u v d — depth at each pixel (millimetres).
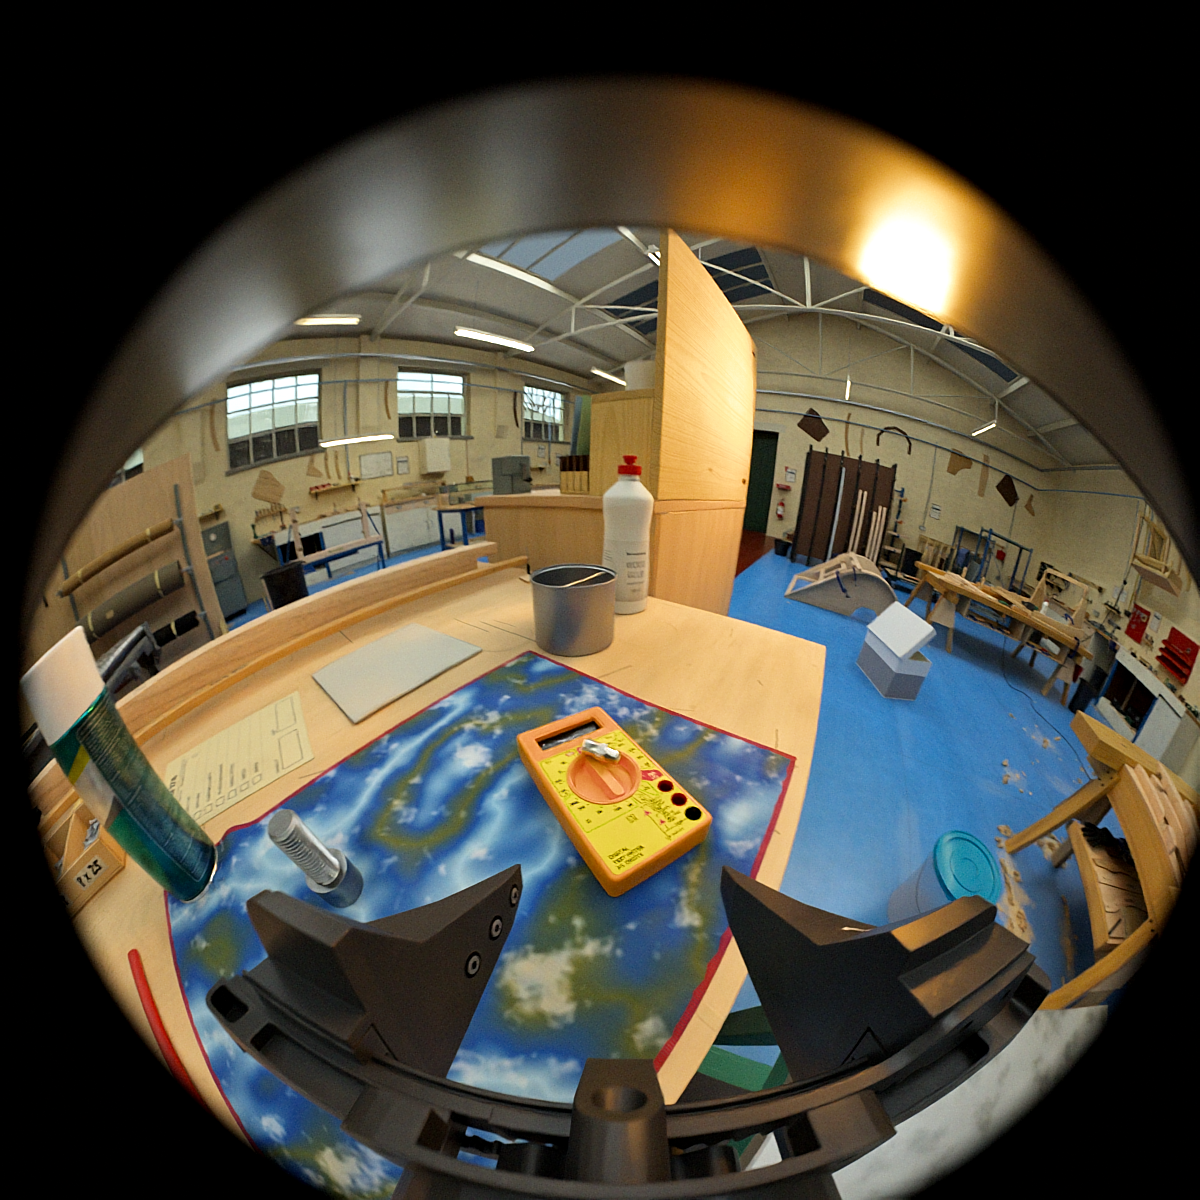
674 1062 83
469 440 5524
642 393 463
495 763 236
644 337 5611
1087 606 2079
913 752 1305
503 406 5655
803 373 5183
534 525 720
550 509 677
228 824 137
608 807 182
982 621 2069
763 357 5429
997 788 1011
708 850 183
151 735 147
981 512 4276
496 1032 90
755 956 71
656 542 594
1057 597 2968
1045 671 2247
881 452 5153
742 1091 237
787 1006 51
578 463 624
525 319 4140
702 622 477
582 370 6838
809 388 5309
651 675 351
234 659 283
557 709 295
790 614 2804
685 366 468
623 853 157
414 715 276
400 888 141
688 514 676
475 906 71
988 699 1705
